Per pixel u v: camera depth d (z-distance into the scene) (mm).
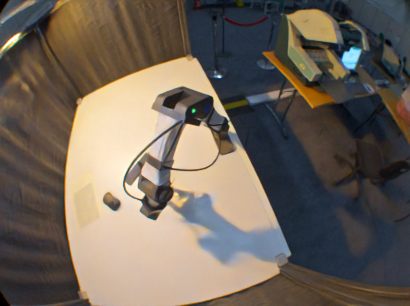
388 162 1582
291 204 1436
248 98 2004
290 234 1302
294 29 945
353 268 1022
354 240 1180
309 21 737
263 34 3159
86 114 889
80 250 494
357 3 3853
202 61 2512
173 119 333
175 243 555
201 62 2497
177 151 739
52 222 454
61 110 733
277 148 1719
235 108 1966
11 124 272
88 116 878
